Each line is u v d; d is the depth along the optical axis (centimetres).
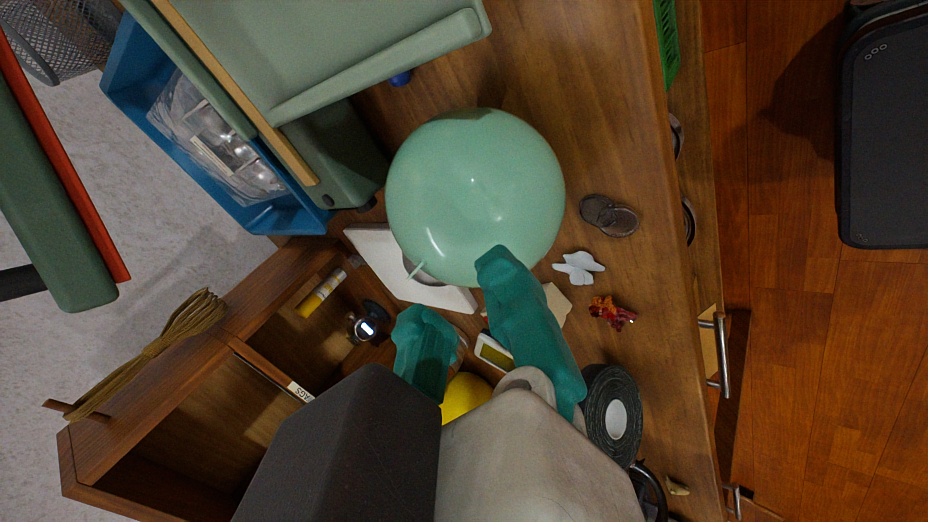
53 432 57.1
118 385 44.1
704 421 42.0
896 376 114.0
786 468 180.2
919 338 102.1
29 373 55.0
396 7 16.7
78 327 58.2
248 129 31.9
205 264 69.9
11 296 21.0
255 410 64.7
